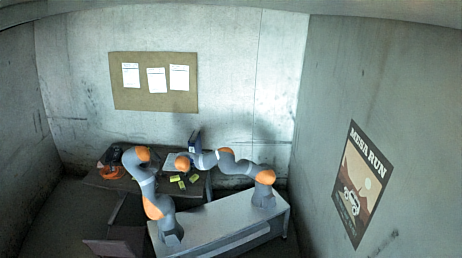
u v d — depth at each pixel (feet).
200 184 6.513
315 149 6.095
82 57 5.653
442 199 1.909
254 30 7.158
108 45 5.884
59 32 4.872
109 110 6.768
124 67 6.296
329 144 5.077
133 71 6.456
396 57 2.800
